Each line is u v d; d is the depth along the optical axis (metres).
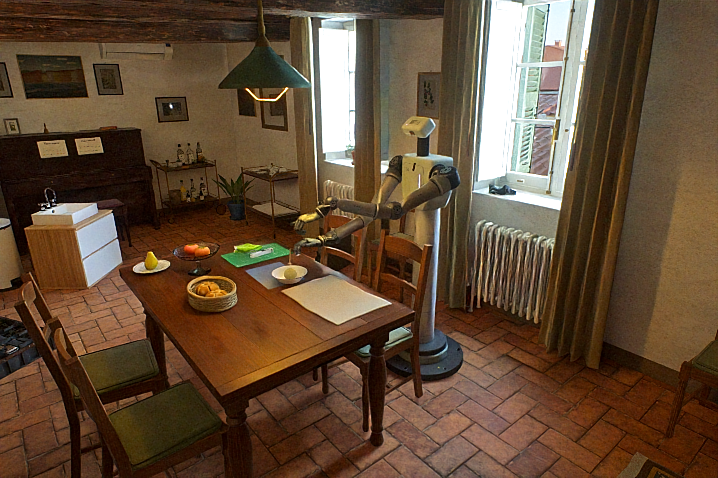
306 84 1.967
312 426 2.403
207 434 1.762
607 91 2.367
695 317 2.510
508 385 2.707
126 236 5.472
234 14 4.367
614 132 2.384
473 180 3.486
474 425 2.396
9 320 3.223
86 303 3.800
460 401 2.577
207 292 2.098
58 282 4.055
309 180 4.782
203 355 1.688
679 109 2.365
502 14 3.059
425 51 3.583
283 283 2.279
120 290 4.030
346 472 2.117
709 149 2.302
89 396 1.436
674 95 2.369
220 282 2.201
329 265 4.236
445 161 2.466
